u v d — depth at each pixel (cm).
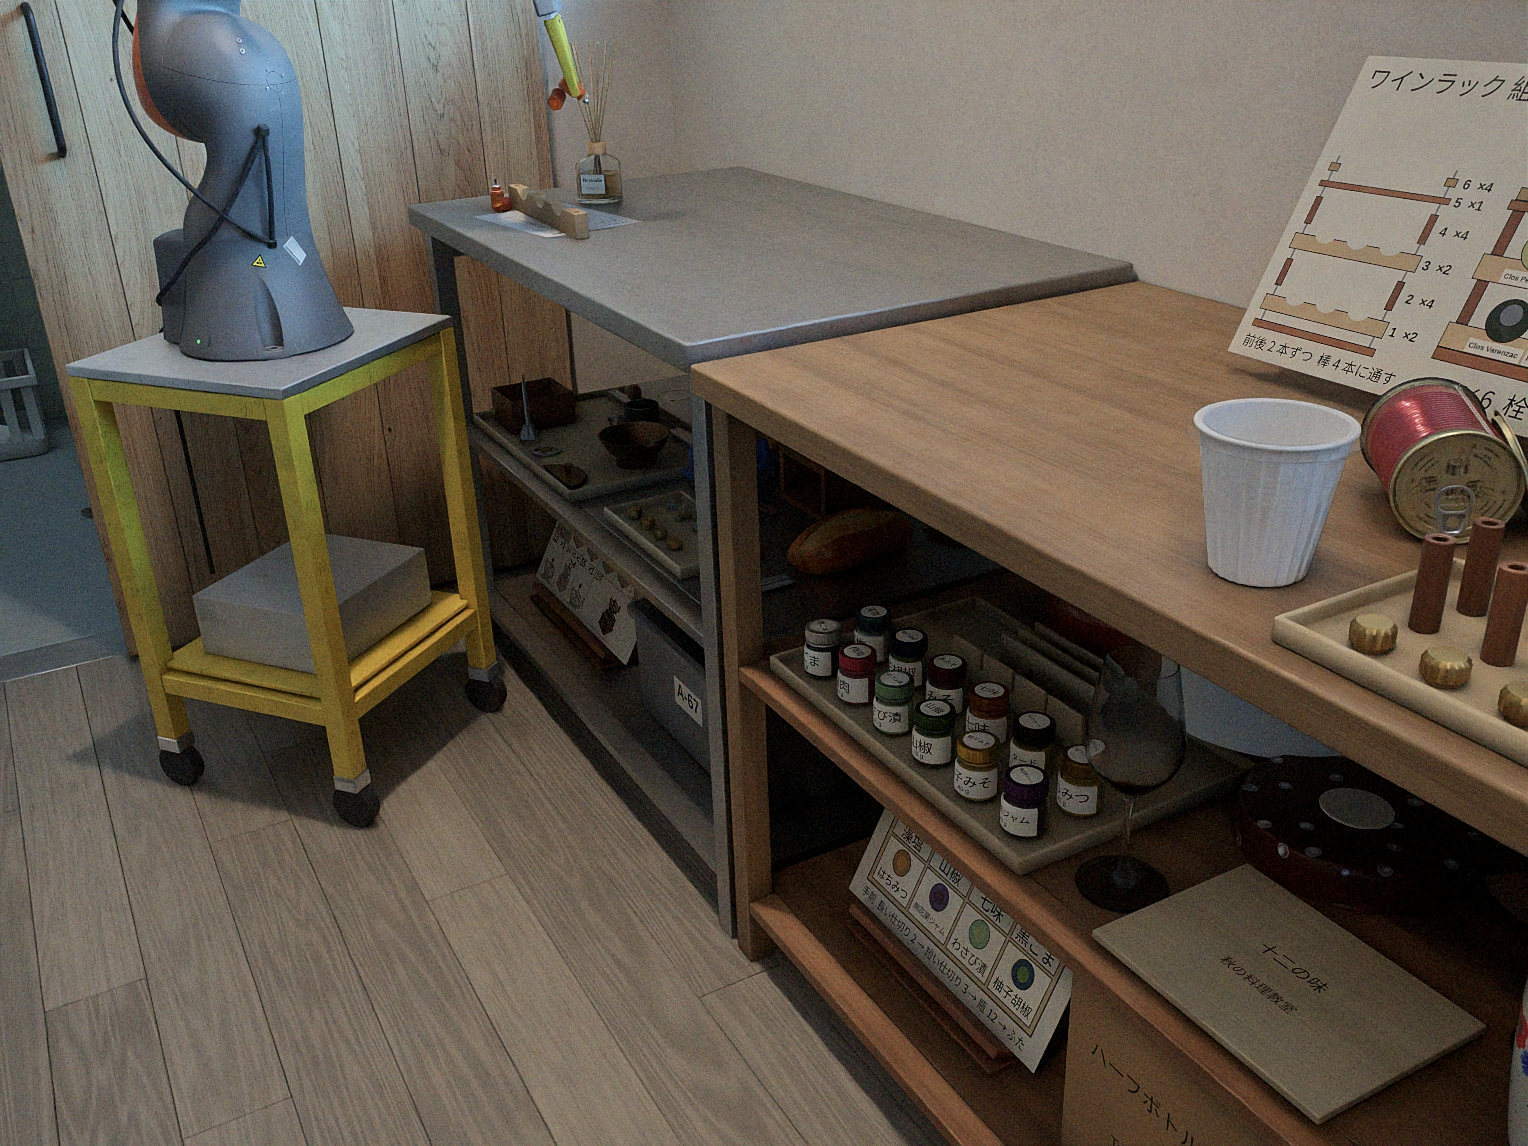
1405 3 138.1
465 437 223.0
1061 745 144.1
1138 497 111.3
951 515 112.5
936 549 191.6
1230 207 162.7
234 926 192.2
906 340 155.8
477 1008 175.7
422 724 239.7
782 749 191.2
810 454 131.0
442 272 238.2
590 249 197.1
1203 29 160.4
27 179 228.6
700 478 160.0
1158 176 171.4
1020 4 186.1
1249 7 154.2
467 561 229.7
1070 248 186.7
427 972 182.1
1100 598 98.4
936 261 182.6
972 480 116.0
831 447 127.1
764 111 251.1
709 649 169.4
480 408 280.0
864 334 158.7
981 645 164.6
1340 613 90.4
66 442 384.4
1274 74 153.3
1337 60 146.1
